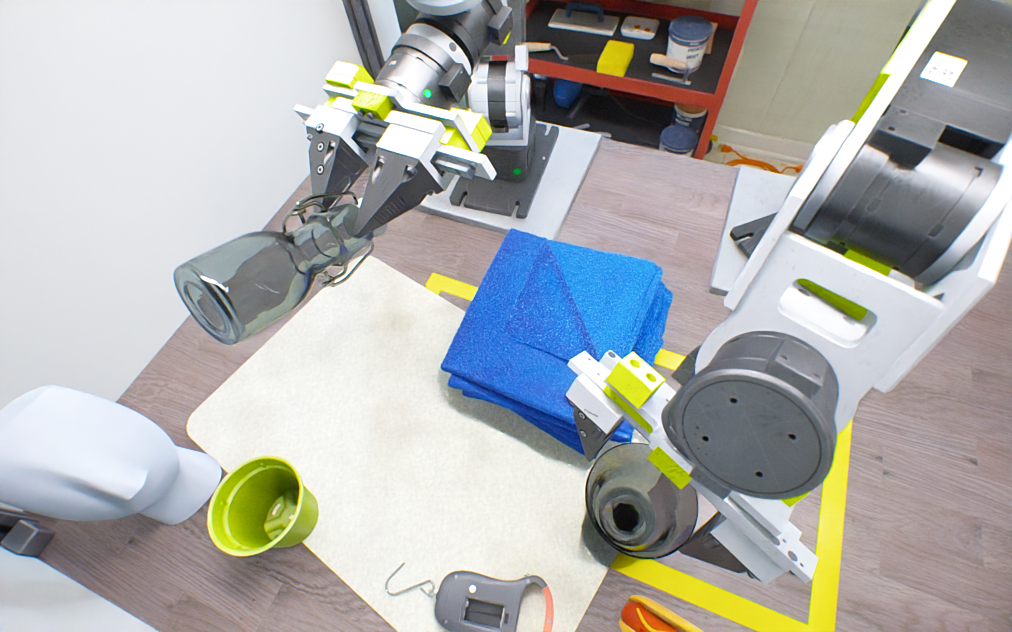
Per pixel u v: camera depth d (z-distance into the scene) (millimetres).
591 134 866
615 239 763
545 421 583
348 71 398
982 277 185
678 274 723
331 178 387
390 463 597
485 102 673
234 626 520
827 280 216
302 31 770
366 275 747
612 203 802
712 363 232
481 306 605
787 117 1917
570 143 857
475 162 338
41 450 423
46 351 566
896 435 587
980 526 532
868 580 512
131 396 667
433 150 350
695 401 218
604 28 1709
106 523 582
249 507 543
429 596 514
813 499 555
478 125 371
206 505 587
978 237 205
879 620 494
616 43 1608
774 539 310
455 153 346
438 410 629
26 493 429
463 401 633
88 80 526
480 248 768
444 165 353
